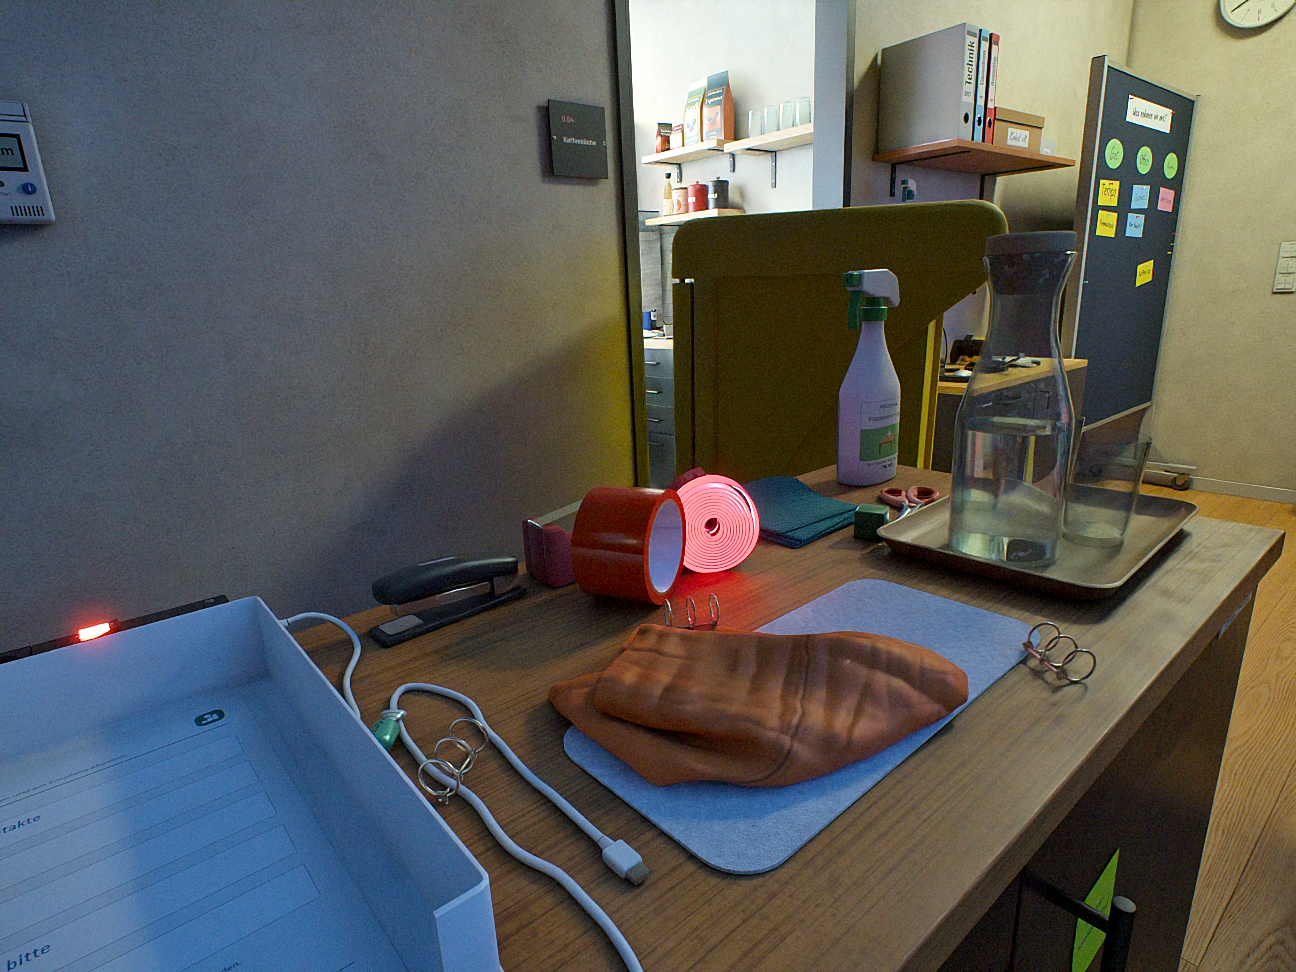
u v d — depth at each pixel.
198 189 1.237
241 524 1.376
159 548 1.296
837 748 0.382
